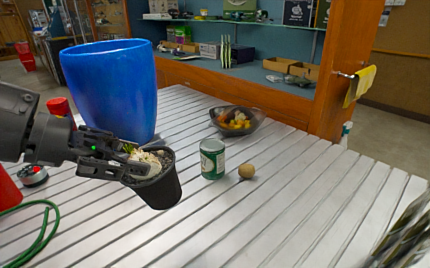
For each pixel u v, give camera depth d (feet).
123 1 6.041
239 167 2.158
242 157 2.500
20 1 22.043
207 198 1.986
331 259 1.434
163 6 5.883
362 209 1.792
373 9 2.849
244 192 2.039
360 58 3.214
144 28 6.792
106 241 1.597
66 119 0.983
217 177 2.178
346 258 1.432
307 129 3.211
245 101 3.948
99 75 1.983
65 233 1.645
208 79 4.497
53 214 1.806
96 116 2.226
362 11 2.632
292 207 1.861
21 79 15.159
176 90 4.409
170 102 3.892
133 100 2.250
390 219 1.727
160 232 1.684
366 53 3.321
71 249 1.528
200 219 1.786
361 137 7.407
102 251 1.523
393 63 8.325
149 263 1.465
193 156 2.535
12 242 1.594
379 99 9.198
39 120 0.880
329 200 1.904
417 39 7.459
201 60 5.256
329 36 2.496
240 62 4.867
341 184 2.068
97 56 1.908
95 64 1.930
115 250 1.534
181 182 2.172
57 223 1.697
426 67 7.605
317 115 3.007
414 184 2.010
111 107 2.177
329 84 2.773
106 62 1.949
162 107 3.726
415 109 8.303
